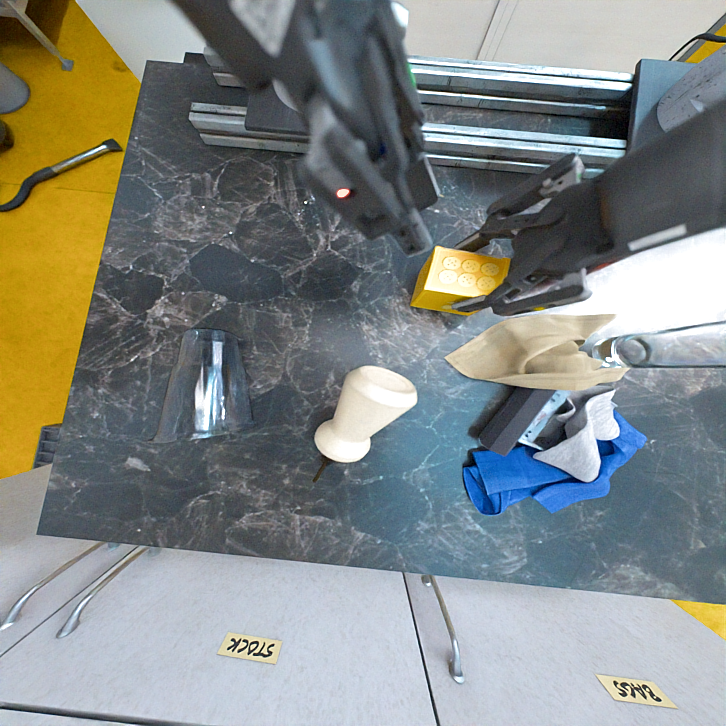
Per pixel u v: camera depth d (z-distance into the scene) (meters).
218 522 0.256
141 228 0.275
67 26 1.219
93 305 0.270
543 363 0.229
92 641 0.287
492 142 0.248
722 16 0.390
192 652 0.286
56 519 0.257
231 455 0.260
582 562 0.253
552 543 0.254
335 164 0.081
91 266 1.147
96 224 1.159
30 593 0.312
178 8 0.067
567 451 0.212
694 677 0.314
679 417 0.262
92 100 1.196
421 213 0.275
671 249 0.272
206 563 0.411
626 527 0.255
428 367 0.265
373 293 0.270
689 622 0.393
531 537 0.255
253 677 0.269
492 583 0.431
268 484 0.258
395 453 0.260
